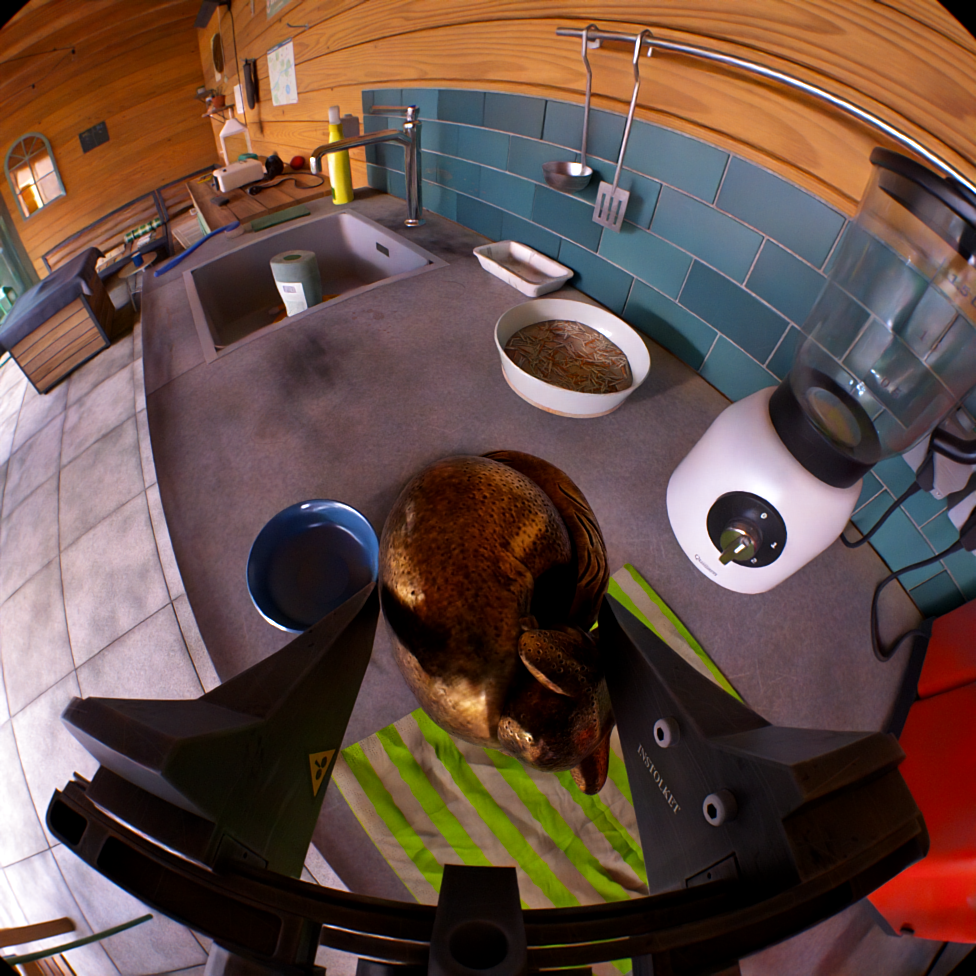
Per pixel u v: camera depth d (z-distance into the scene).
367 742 0.259
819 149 0.212
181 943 0.471
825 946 0.116
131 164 2.010
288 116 1.057
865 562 0.362
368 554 0.326
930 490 0.235
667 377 0.501
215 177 1.007
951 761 0.124
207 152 2.493
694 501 0.325
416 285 0.586
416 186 0.655
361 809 0.230
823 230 0.262
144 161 2.089
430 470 0.118
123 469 1.429
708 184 0.336
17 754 0.643
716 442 0.300
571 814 0.236
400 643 0.102
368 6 0.447
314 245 0.809
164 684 0.991
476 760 0.258
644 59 0.275
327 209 0.809
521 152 0.510
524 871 0.210
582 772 0.097
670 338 0.519
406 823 0.228
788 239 0.302
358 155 0.881
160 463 0.382
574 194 0.494
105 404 1.653
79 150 1.471
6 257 1.545
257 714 0.058
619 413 0.455
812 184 0.245
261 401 0.437
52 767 0.687
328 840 0.214
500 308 0.558
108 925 0.390
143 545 1.248
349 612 0.094
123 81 1.262
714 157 0.307
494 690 0.093
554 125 0.432
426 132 0.627
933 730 0.171
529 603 0.103
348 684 0.090
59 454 1.450
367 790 0.239
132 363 1.843
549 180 0.437
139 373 1.788
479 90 0.473
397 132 0.540
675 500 0.358
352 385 0.455
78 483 1.366
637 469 0.412
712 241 0.381
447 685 0.094
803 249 0.295
